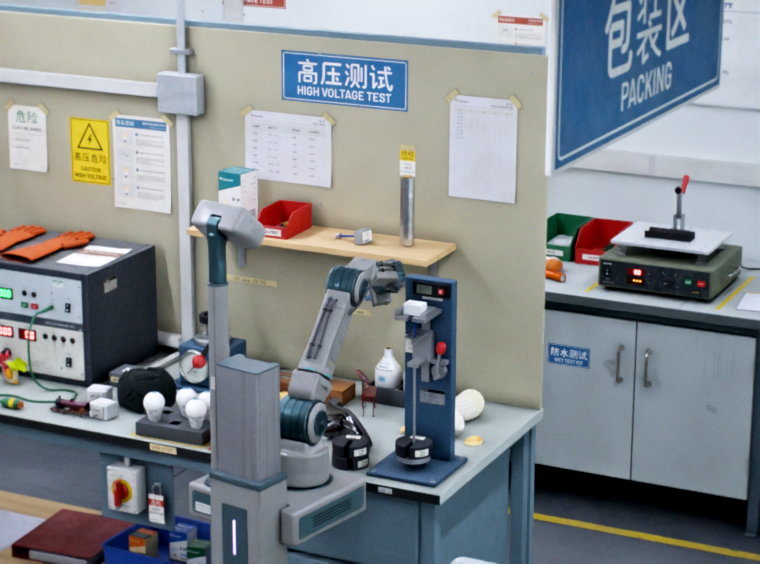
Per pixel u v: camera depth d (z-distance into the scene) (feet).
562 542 22.585
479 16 25.178
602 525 23.060
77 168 20.760
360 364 19.832
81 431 18.561
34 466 24.799
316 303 19.881
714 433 22.649
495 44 18.380
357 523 17.543
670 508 23.558
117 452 18.607
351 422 17.991
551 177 25.295
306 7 26.238
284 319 20.097
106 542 20.100
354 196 19.381
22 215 21.235
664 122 24.443
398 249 18.807
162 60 19.965
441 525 17.740
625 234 23.184
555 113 6.681
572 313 23.061
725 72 23.901
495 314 19.023
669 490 24.103
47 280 19.527
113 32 20.140
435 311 17.171
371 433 18.442
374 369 19.775
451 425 17.569
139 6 27.381
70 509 21.769
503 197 18.663
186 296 20.458
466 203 18.863
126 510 18.631
